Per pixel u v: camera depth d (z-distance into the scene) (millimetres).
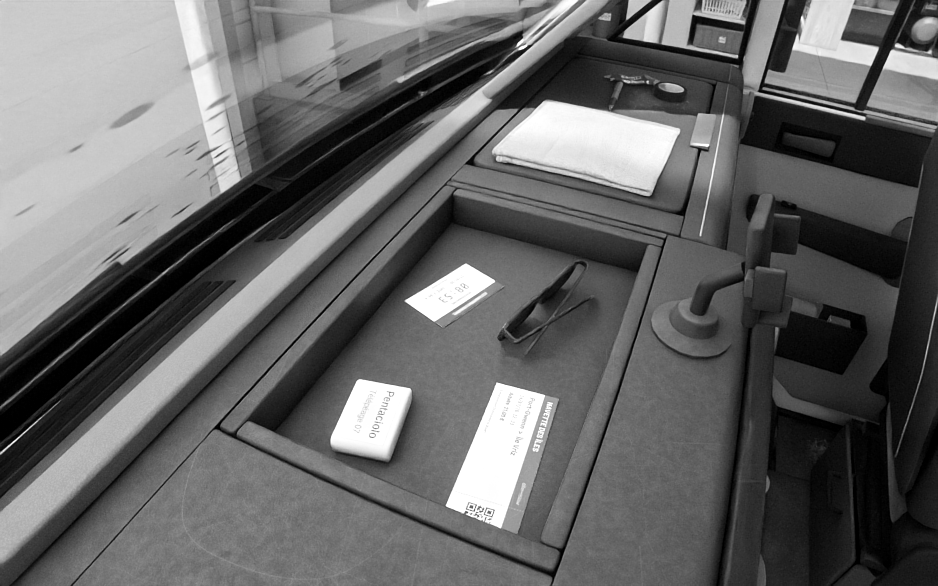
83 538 331
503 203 642
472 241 655
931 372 711
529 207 637
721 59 1187
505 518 398
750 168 1213
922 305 783
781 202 1204
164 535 336
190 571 320
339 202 652
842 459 1239
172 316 532
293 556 331
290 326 485
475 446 445
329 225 567
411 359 514
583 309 571
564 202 648
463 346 528
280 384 439
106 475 355
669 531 349
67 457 352
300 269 513
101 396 438
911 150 1036
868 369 1370
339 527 348
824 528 1211
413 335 538
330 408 470
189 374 414
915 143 1026
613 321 558
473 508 403
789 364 1464
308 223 624
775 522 1327
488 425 461
